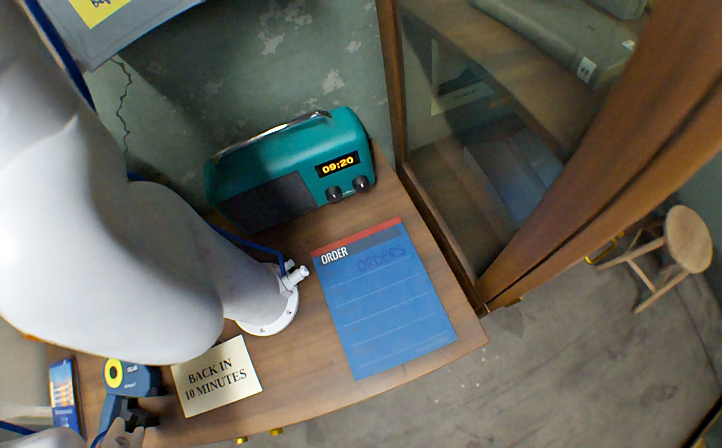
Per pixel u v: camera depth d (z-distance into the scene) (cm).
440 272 45.0
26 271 7.2
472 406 103.5
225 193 39.9
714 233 90.0
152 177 43.9
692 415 71.3
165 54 29.3
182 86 34.1
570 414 92.4
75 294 9.2
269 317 41.8
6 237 6.6
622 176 13.3
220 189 39.7
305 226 52.3
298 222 52.9
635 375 91.5
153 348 15.6
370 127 56.8
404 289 43.8
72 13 14.8
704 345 84.7
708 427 58.9
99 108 29.7
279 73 39.4
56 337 9.7
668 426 74.1
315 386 39.9
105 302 10.8
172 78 32.5
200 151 44.7
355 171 45.8
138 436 26.5
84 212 9.6
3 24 5.6
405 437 102.0
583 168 16.4
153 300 13.6
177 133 39.8
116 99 30.3
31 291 7.5
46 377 45.0
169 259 19.0
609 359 98.6
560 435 89.3
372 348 40.6
